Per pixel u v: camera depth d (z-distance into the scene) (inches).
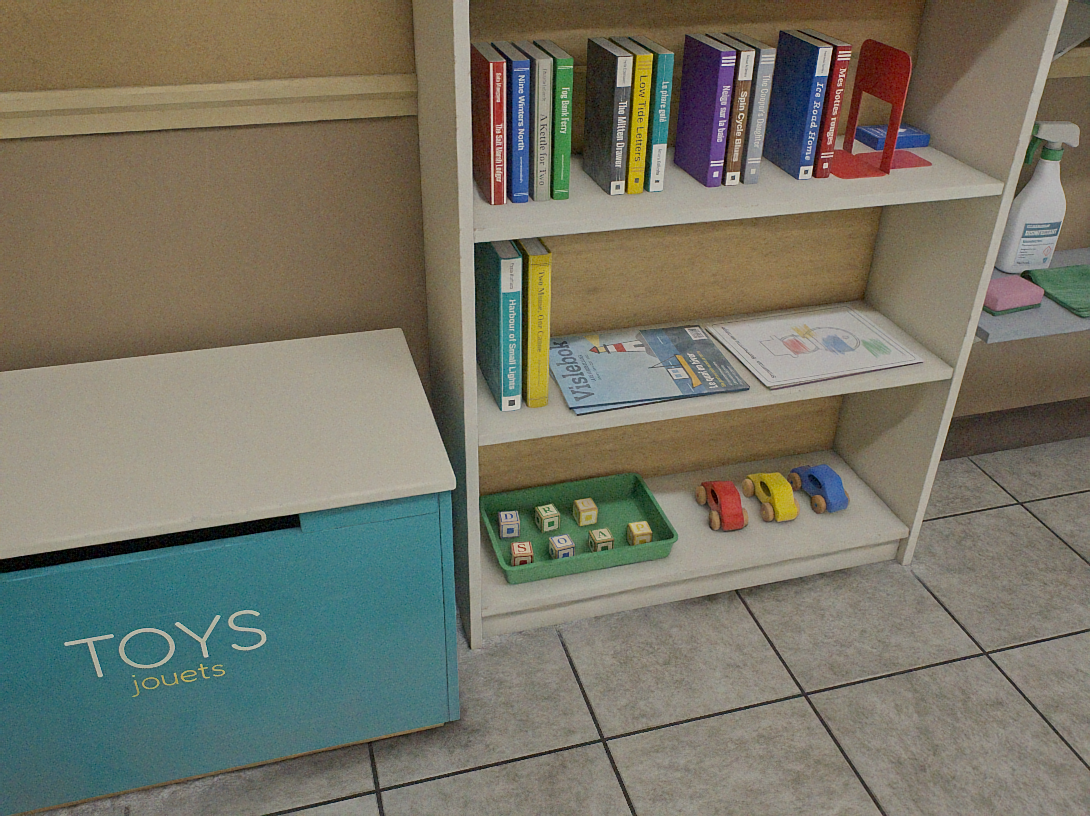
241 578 45.87
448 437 58.54
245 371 53.89
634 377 58.11
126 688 47.31
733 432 71.85
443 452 47.59
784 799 52.40
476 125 50.71
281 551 45.71
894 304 65.56
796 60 52.56
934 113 59.20
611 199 50.82
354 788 52.47
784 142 54.87
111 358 56.23
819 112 52.20
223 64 49.94
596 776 53.41
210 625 46.75
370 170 54.84
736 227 62.94
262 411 50.43
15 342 54.23
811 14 56.96
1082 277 66.69
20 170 49.83
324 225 55.72
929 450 64.00
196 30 48.80
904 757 54.87
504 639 61.99
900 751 55.21
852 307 67.08
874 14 58.06
